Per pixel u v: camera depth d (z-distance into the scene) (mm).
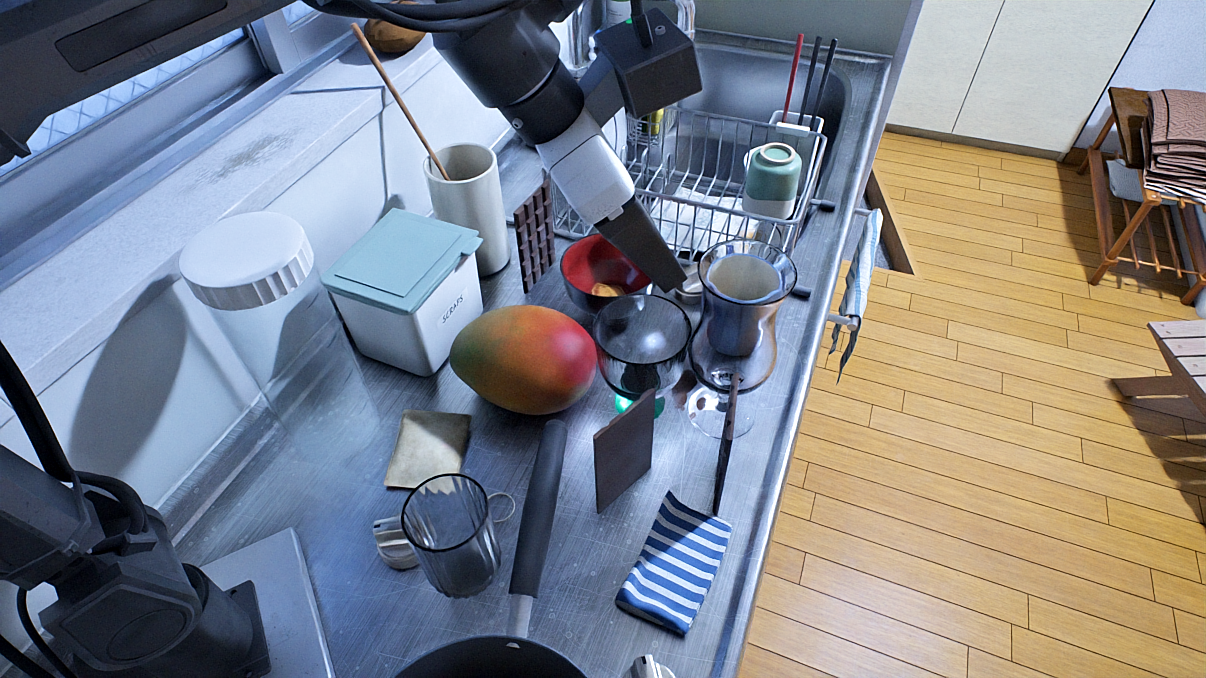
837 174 979
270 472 661
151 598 406
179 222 577
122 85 609
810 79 876
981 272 2071
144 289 534
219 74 688
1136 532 1497
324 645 538
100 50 261
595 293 800
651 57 394
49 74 255
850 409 1735
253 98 709
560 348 643
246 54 711
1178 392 1584
